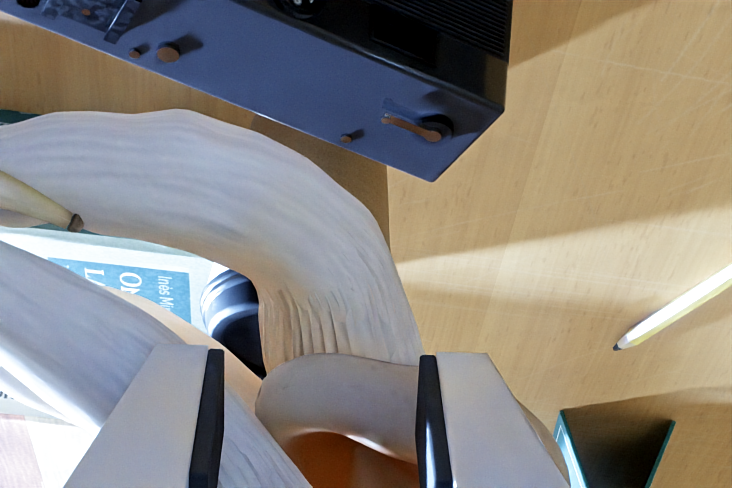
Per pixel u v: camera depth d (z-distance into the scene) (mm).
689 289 704
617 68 589
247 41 466
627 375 771
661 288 706
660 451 795
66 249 630
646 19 566
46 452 806
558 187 652
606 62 587
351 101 484
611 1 560
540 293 719
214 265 574
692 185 642
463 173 651
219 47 470
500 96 483
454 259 703
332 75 475
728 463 835
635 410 799
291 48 467
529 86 602
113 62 615
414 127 488
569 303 723
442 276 715
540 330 745
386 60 468
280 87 482
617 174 641
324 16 463
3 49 615
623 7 562
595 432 822
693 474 849
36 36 606
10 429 788
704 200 650
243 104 491
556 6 565
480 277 713
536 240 685
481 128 489
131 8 455
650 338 741
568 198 658
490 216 674
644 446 829
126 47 474
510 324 743
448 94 477
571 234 679
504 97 483
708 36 570
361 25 468
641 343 746
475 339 757
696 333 734
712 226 664
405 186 662
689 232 669
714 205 652
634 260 690
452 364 200
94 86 628
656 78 591
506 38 494
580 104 608
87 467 173
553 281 710
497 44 491
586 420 812
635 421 808
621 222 668
